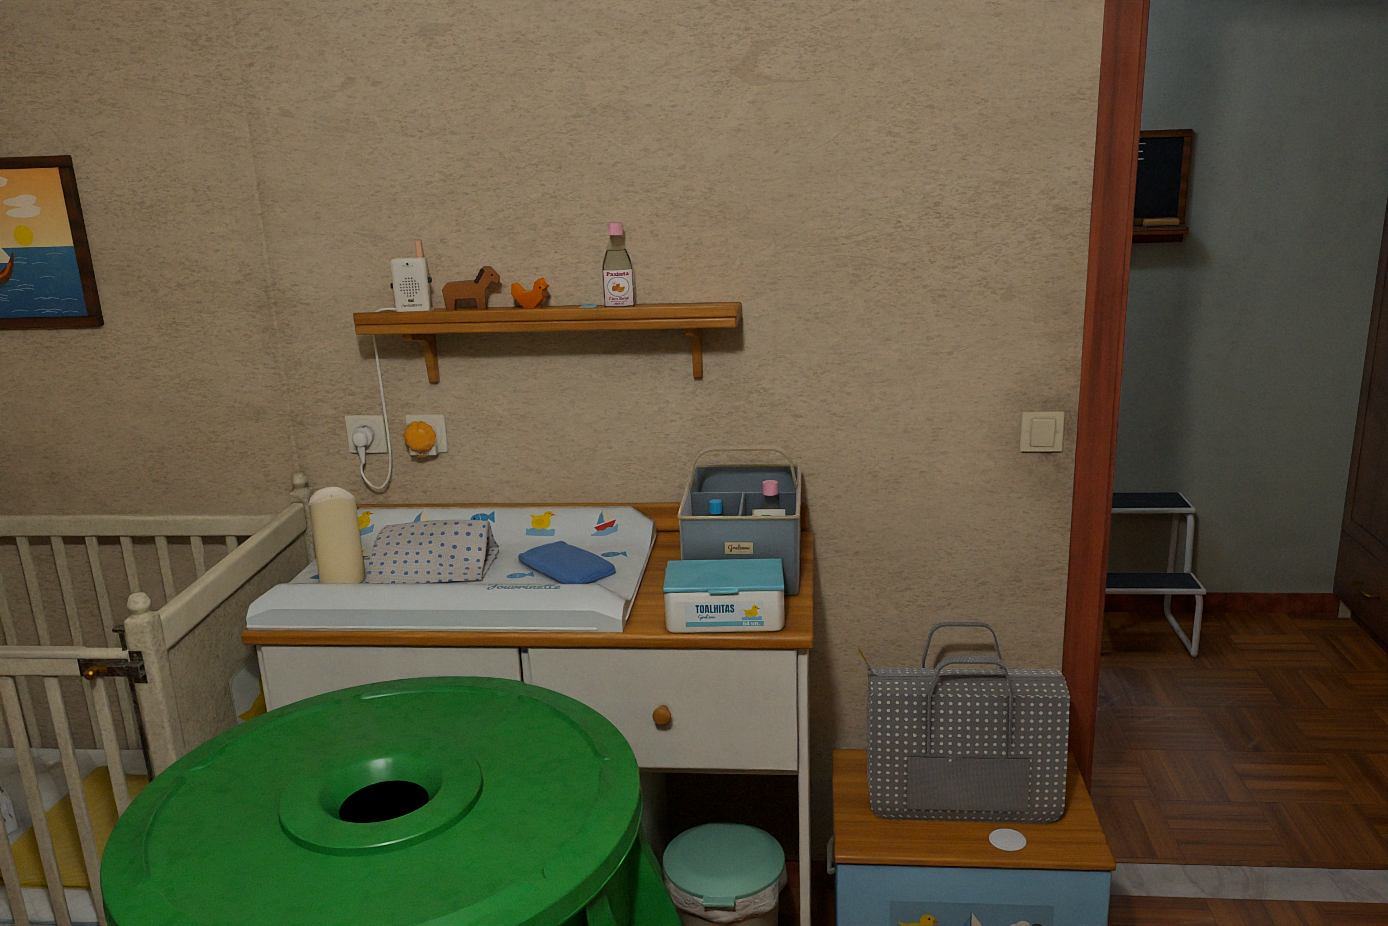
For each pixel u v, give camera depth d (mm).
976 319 2273
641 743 2050
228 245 2368
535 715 1781
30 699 2686
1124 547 3967
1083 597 2421
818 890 2692
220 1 2223
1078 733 2517
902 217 2227
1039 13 2096
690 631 1972
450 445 2456
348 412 2455
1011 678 2248
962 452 2357
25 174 2344
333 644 2037
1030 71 2127
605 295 2241
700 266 2291
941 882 2199
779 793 2612
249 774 1654
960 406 2328
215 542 2578
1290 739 3224
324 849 1467
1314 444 3800
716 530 2078
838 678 2537
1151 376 3782
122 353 2461
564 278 2324
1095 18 2090
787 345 2323
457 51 2210
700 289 2305
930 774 2250
